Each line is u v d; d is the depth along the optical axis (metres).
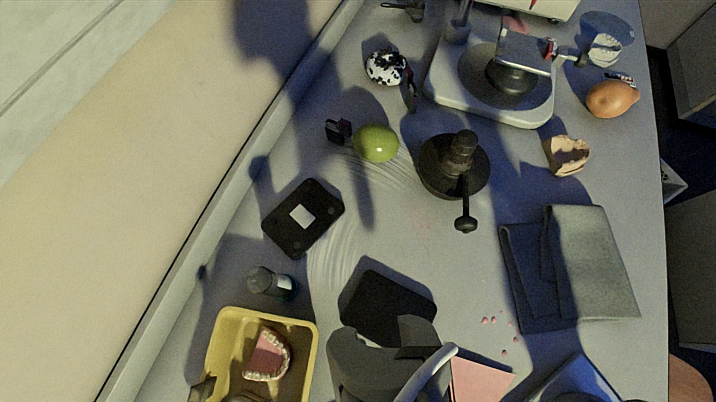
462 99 0.459
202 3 0.263
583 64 0.392
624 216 0.386
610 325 0.329
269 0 0.353
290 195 0.412
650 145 0.434
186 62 0.271
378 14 0.596
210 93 0.317
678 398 0.560
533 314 0.334
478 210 0.402
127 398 0.306
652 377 0.302
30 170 0.177
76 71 0.142
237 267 0.384
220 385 0.311
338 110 0.488
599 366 0.311
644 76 0.497
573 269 0.349
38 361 0.215
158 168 0.282
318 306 0.360
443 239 0.388
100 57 0.151
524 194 0.409
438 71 0.488
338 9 0.531
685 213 1.096
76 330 0.242
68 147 0.195
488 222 0.394
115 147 0.231
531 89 0.449
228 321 0.323
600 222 0.357
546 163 0.428
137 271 0.294
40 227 0.192
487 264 0.371
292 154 0.456
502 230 0.384
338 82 0.515
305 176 0.438
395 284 0.355
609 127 0.452
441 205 0.408
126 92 0.225
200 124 0.319
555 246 0.361
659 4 1.423
